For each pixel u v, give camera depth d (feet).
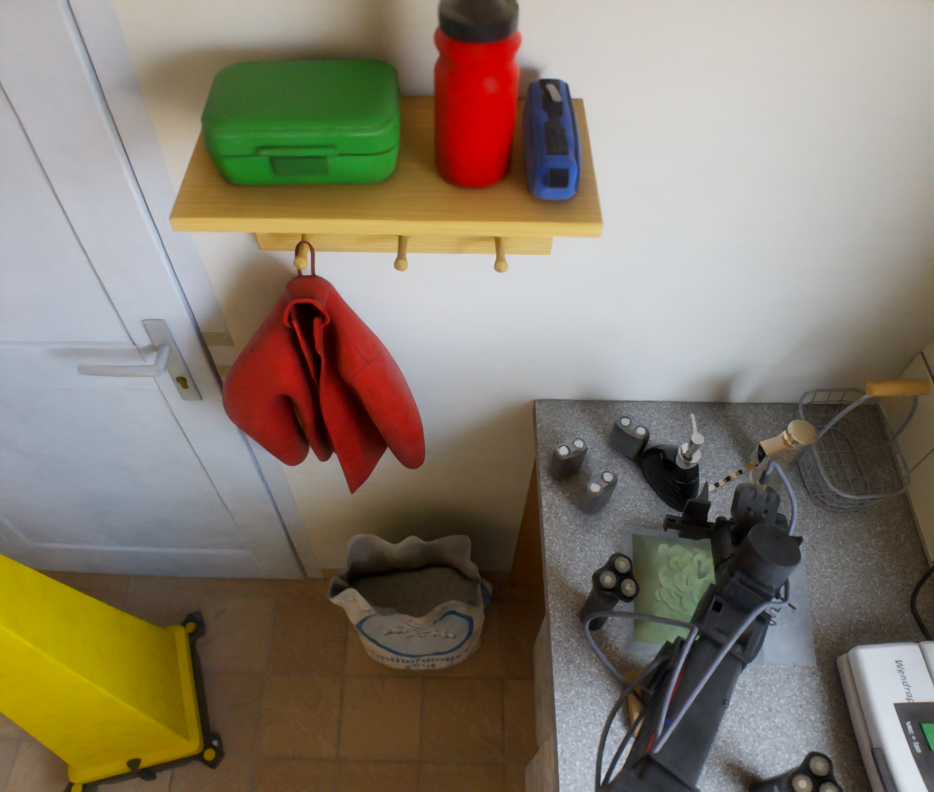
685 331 3.575
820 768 2.467
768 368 3.816
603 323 3.532
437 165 2.240
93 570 6.392
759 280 3.268
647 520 3.653
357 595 4.690
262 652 6.121
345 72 2.197
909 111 2.508
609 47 2.367
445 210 2.177
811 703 3.131
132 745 4.989
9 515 5.546
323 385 3.348
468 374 3.897
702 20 2.273
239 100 2.113
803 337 3.598
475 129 2.047
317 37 2.352
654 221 2.991
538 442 3.910
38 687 3.959
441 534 5.670
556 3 2.246
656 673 2.918
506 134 2.111
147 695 4.813
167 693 5.161
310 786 5.522
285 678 6.000
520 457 4.641
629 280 3.281
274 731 5.755
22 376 3.913
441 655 5.618
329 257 3.186
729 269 3.214
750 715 3.109
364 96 2.124
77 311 3.507
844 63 2.367
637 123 2.607
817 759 2.494
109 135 2.627
